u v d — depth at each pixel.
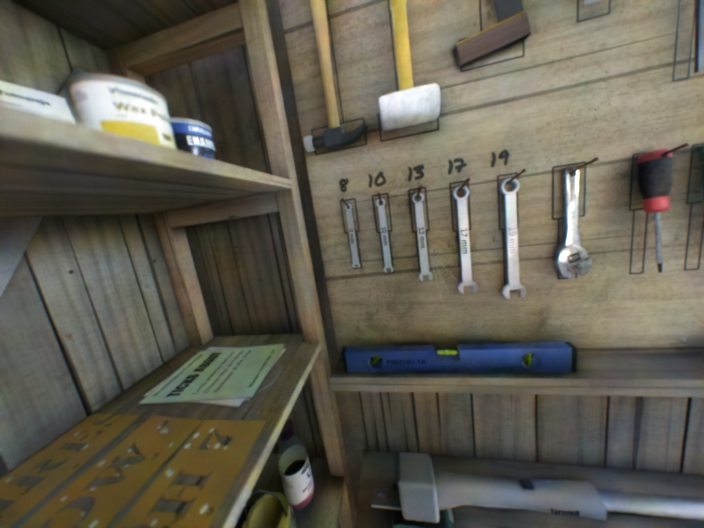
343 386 0.484
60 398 0.364
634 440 0.500
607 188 0.405
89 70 0.449
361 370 0.507
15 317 0.330
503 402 0.538
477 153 0.431
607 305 0.441
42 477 0.291
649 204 0.376
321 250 0.525
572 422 0.517
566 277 0.428
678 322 0.425
